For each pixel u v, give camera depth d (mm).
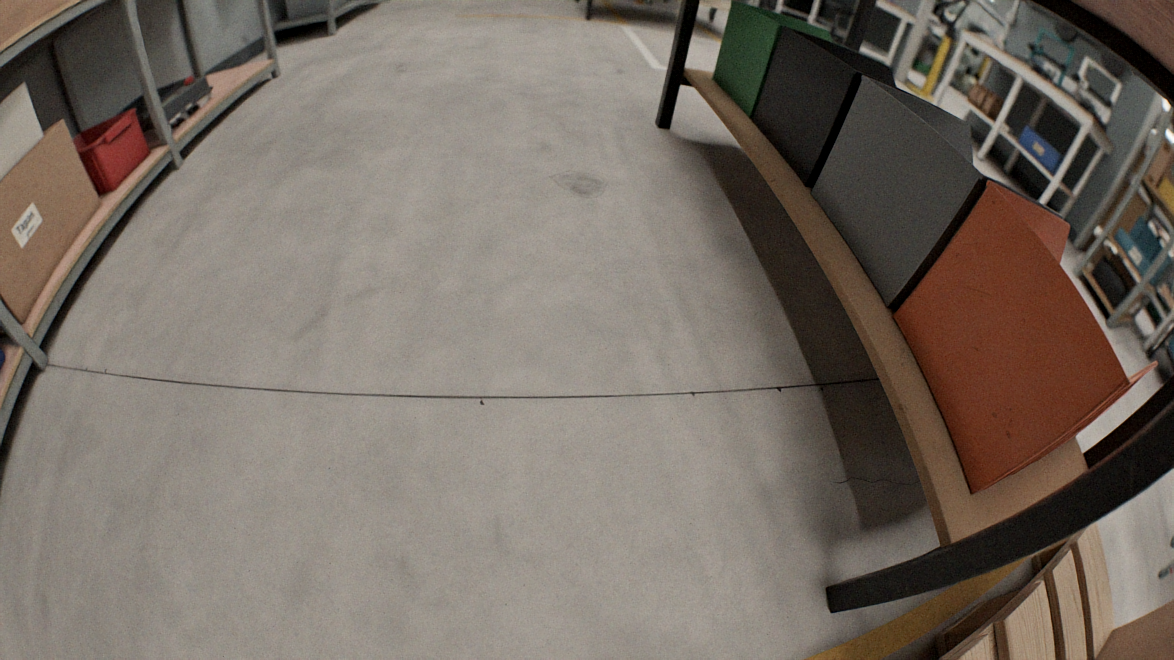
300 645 337
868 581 367
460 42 1706
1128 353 949
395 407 563
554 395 605
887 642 379
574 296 729
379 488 487
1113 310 1023
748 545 484
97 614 236
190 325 594
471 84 1326
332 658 338
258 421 512
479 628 396
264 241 749
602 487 525
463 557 448
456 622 397
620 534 487
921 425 388
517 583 436
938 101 2322
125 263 667
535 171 973
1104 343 177
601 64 1590
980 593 401
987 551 221
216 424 493
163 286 640
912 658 356
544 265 770
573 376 628
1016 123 1964
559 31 1948
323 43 1782
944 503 324
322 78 1382
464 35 1800
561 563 457
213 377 540
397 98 1227
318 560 412
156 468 421
